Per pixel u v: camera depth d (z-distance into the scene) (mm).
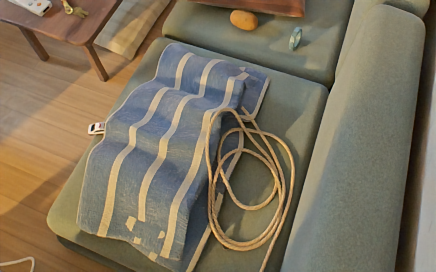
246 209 1048
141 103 1158
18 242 1202
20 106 1475
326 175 742
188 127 1086
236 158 1095
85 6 1346
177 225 968
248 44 1361
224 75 1201
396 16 921
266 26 1404
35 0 1343
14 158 1358
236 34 1389
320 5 1450
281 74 1291
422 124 879
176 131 1081
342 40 1371
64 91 1505
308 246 675
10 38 1667
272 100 1232
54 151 1366
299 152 1132
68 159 1348
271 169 1096
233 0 1408
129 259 1000
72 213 1061
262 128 1180
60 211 1065
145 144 1064
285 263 917
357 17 1149
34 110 1463
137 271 1014
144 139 1060
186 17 1444
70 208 1068
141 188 997
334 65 1310
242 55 1356
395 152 742
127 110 1141
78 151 1363
